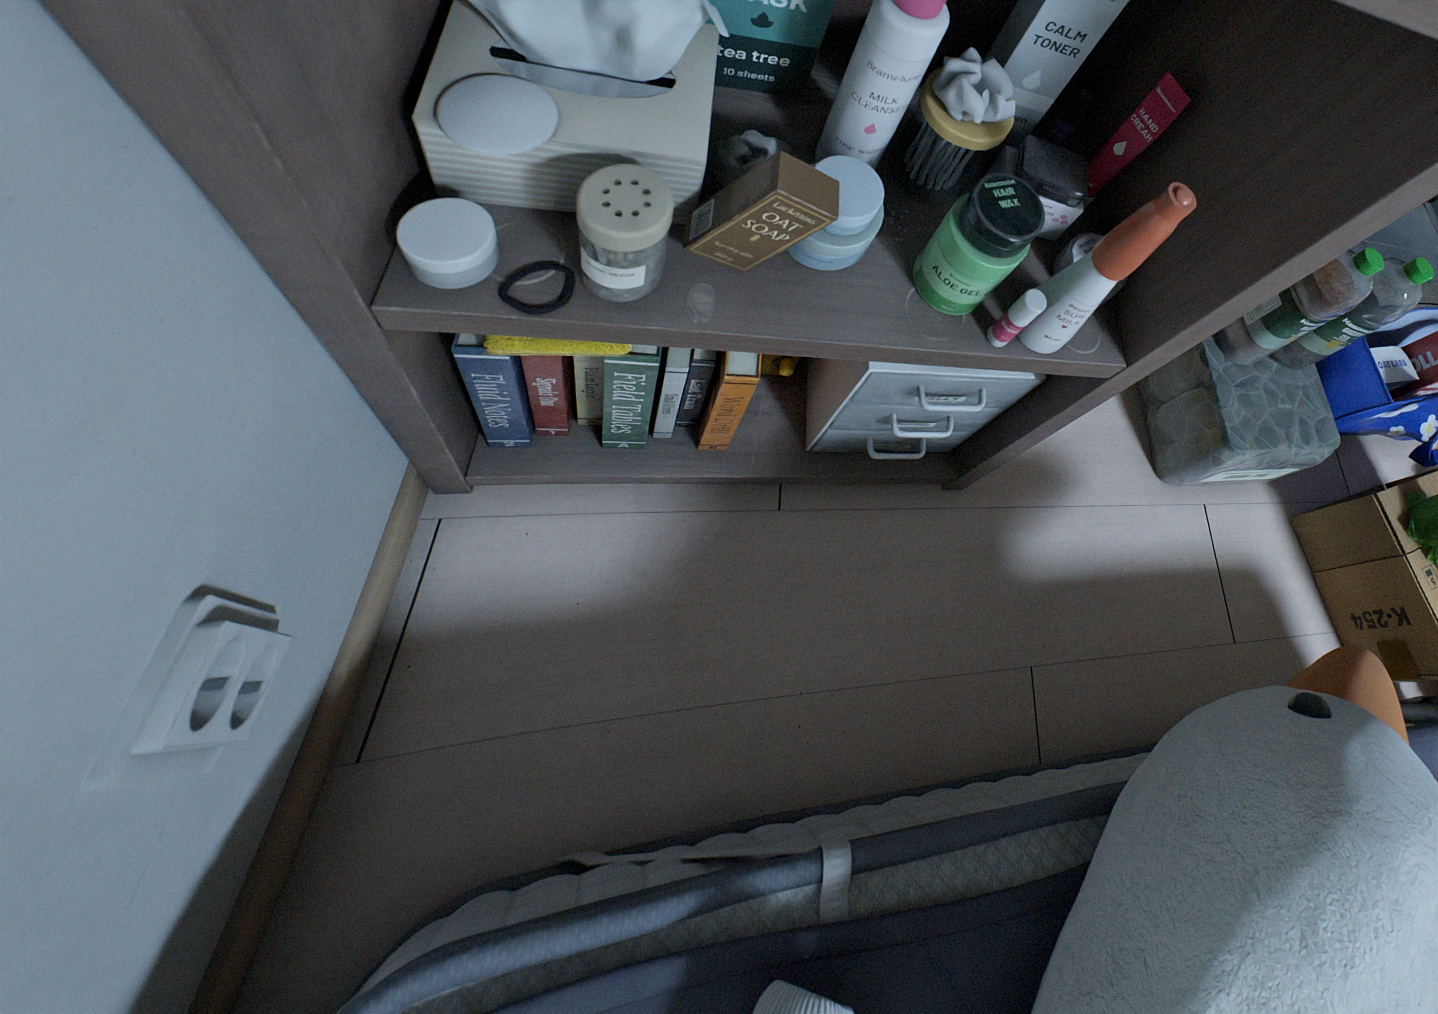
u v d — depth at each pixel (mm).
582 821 664
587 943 459
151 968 457
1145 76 655
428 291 424
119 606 347
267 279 403
